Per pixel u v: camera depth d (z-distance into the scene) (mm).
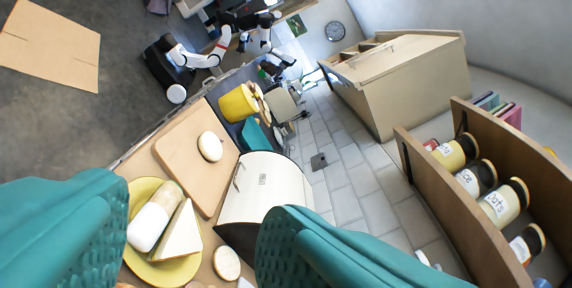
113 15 1645
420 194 665
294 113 1703
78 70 1140
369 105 949
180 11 3281
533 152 273
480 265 285
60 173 848
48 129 841
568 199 138
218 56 2093
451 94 871
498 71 818
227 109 861
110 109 1360
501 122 403
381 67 932
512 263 176
